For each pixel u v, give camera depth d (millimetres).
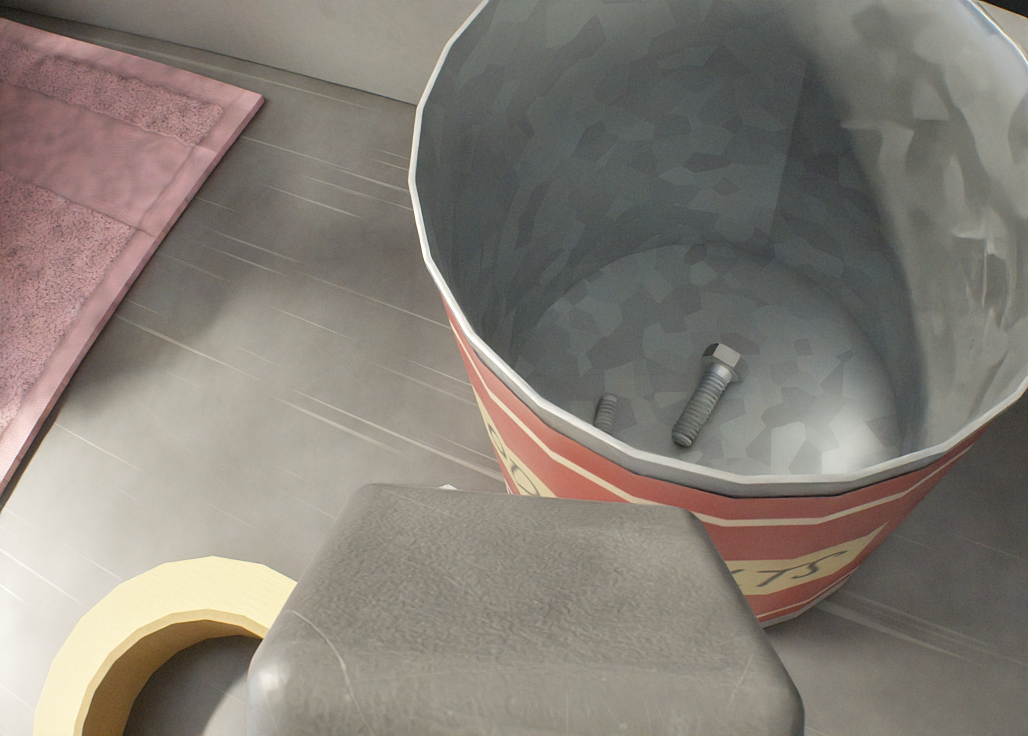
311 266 319
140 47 381
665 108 241
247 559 276
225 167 344
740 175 266
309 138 345
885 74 204
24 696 263
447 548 64
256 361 306
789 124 240
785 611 237
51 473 296
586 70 218
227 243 328
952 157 200
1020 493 259
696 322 291
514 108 210
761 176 263
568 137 236
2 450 297
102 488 292
